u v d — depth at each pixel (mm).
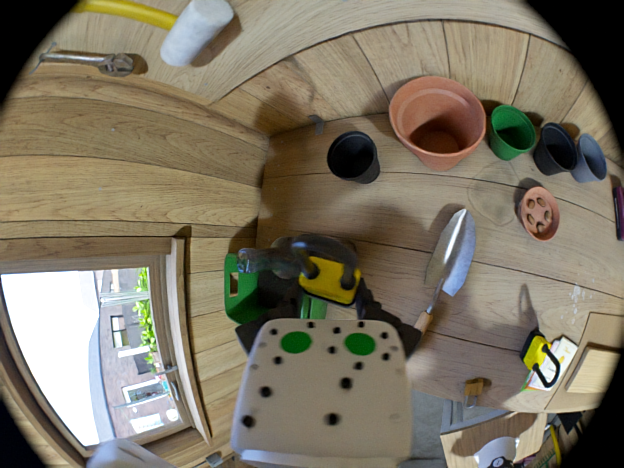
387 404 69
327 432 59
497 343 228
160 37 116
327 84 300
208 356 550
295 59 235
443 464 715
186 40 105
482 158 244
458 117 214
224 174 507
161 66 181
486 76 132
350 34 163
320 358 100
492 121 175
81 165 203
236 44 172
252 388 84
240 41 167
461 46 107
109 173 264
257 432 61
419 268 339
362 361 95
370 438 54
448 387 280
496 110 162
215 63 209
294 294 176
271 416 68
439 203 309
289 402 75
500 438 206
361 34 158
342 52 205
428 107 240
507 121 168
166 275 460
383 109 348
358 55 205
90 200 241
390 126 353
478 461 219
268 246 587
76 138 172
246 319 503
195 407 464
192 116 382
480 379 235
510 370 196
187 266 468
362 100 334
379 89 283
